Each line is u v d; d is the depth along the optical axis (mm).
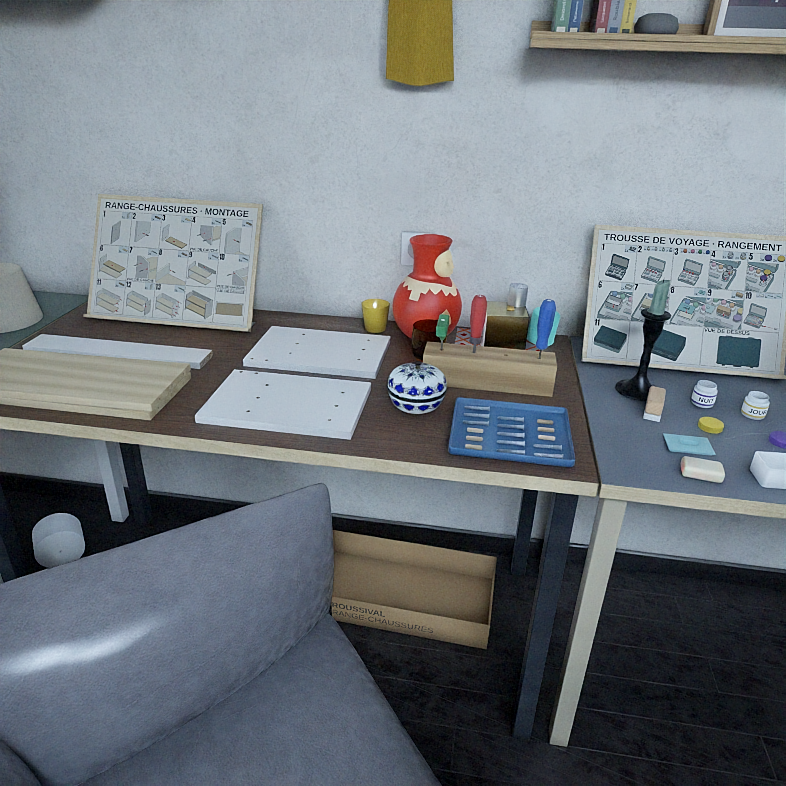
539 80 1399
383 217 1592
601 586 1225
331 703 1006
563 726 1426
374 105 1476
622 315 1474
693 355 1454
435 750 1442
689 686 1606
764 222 1458
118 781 897
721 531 1857
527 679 1375
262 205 1590
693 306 1454
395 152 1516
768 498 1047
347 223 1614
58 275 1816
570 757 1435
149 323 1632
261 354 1448
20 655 833
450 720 1507
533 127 1444
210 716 994
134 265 1630
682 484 1075
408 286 1489
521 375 1327
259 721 969
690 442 1171
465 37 1383
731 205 1453
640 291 1470
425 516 2005
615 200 1487
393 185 1552
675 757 1441
